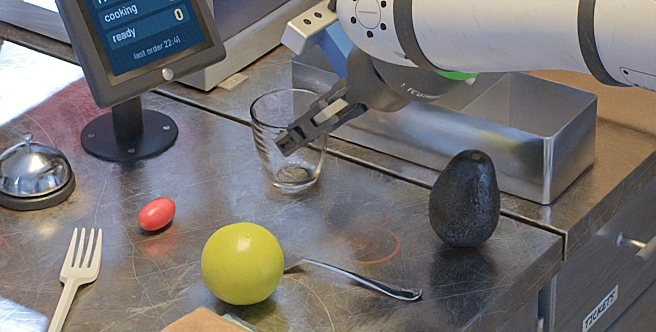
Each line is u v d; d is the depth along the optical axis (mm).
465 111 1825
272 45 2092
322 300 1681
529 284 1726
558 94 1862
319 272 1720
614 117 1928
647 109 1900
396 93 1691
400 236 1767
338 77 1885
